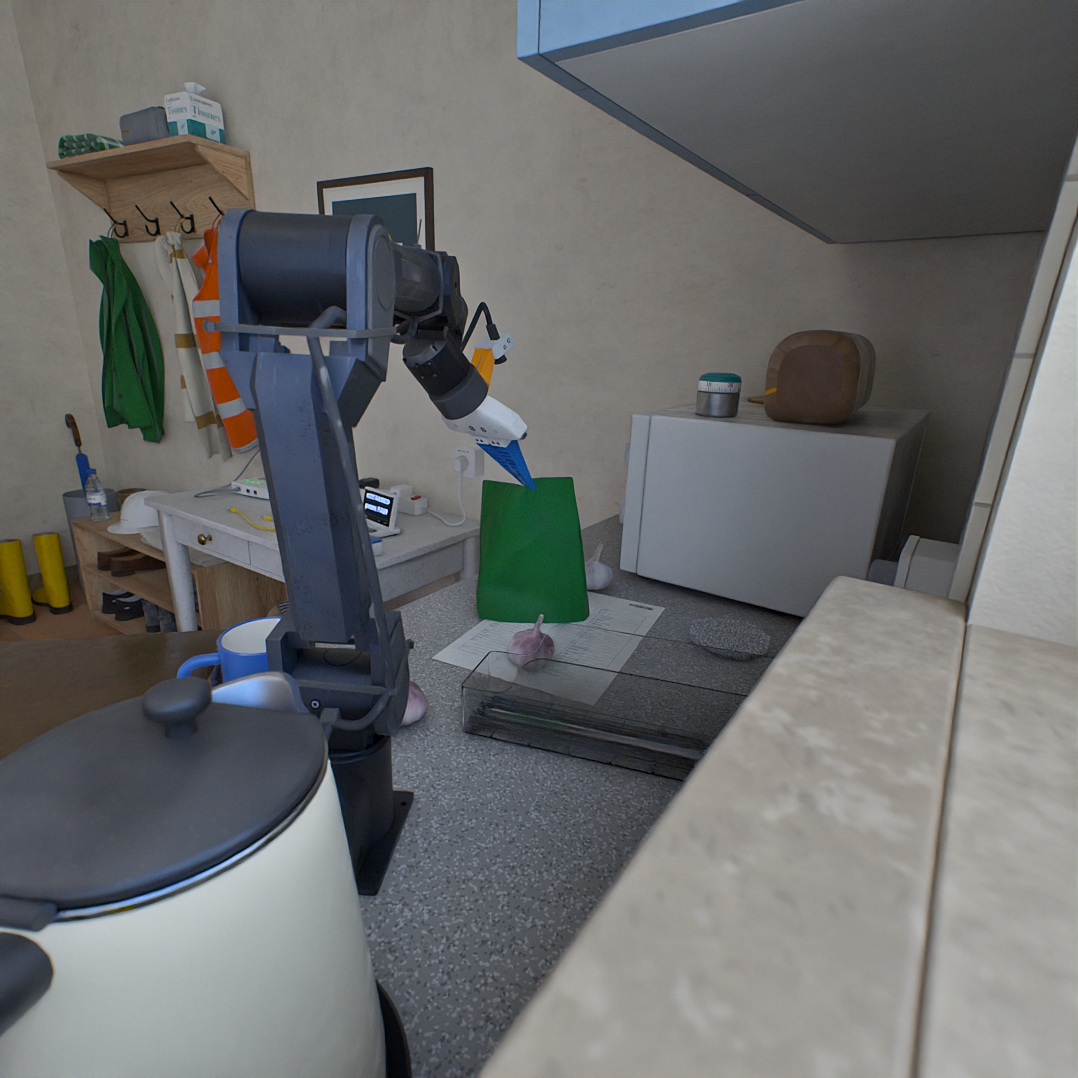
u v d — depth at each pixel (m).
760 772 0.184
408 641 0.490
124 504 2.639
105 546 2.855
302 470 0.371
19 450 2.973
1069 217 0.299
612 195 1.459
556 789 0.562
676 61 0.432
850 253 1.226
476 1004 0.384
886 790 0.179
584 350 1.588
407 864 0.479
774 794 0.176
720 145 0.610
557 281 1.587
